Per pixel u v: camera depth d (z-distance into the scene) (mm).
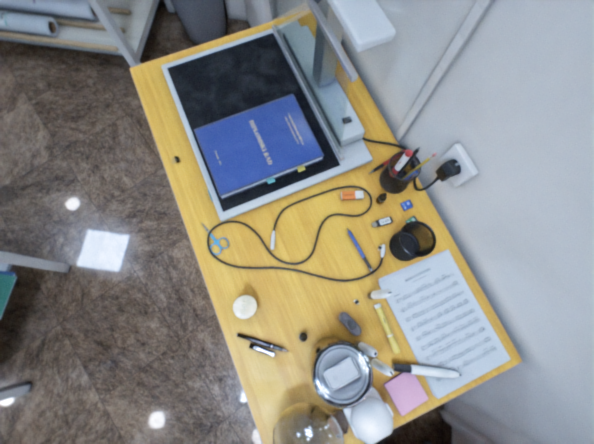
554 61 467
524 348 787
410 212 883
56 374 1431
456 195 804
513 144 588
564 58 453
